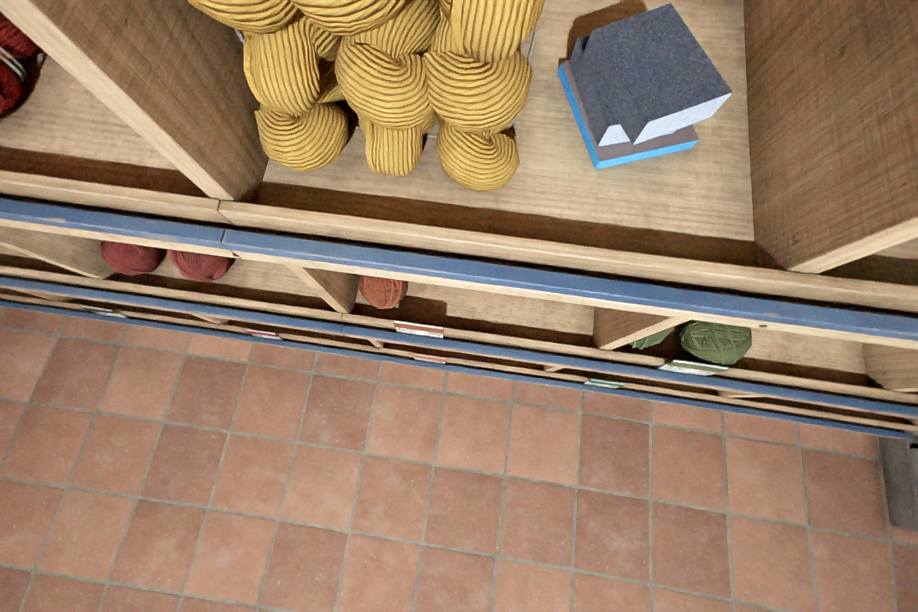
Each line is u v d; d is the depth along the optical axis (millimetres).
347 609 1090
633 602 1085
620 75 317
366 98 254
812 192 299
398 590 1099
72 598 1110
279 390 1249
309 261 353
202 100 283
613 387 1081
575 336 734
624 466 1175
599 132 353
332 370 1263
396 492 1166
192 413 1235
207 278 727
